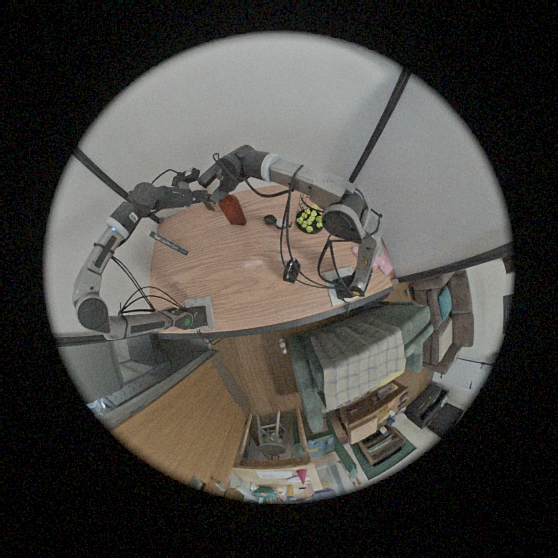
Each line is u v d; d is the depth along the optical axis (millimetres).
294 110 239
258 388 977
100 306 67
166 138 200
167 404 270
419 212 284
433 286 814
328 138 361
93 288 61
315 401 494
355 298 454
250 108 214
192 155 323
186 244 530
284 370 1045
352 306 456
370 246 179
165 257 512
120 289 281
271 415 857
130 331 128
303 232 541
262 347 1117
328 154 451
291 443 670
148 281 465
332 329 923
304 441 421
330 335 790
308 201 594
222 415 519
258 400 926
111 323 88
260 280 484
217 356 1005
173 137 212
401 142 208
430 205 225
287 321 445
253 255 512
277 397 943
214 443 255
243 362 1065
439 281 727
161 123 137
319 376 437
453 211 139
